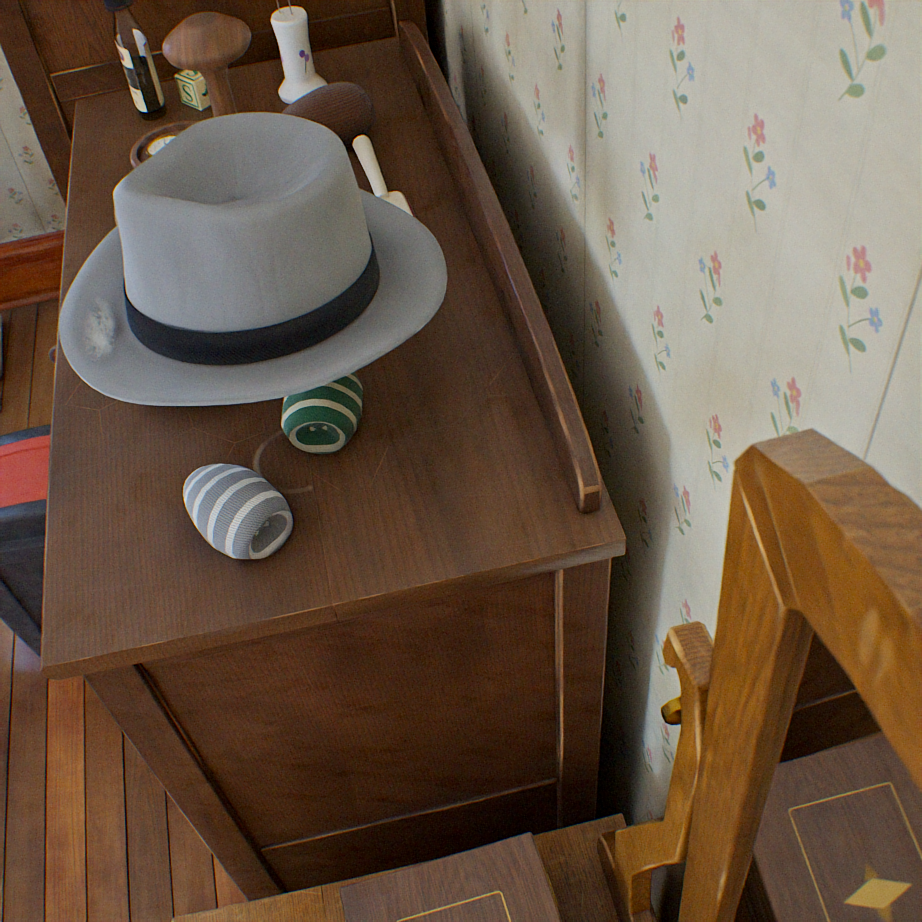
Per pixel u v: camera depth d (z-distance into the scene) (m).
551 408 0.856
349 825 1.175
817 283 0.513
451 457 0.884
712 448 0.731
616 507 1.070
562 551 0.813
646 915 0.954
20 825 2.018
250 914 1.064
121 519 0.866
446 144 1.124
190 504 0.818
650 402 0.862
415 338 0.982
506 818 1.257
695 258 0.680
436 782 1.139
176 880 1.929
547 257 1.136
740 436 0.670
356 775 1.085
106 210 1.162
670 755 1.062
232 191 0.770
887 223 0.434
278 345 0.767
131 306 0.771
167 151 0.751
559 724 1.083
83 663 0.784
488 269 1.026
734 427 0.677
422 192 1.134
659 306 0.780
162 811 2.022
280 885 1.255
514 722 1.072
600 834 1.049
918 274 0.419
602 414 1.043
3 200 2.857
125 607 0.808
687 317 0.722
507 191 1.280
